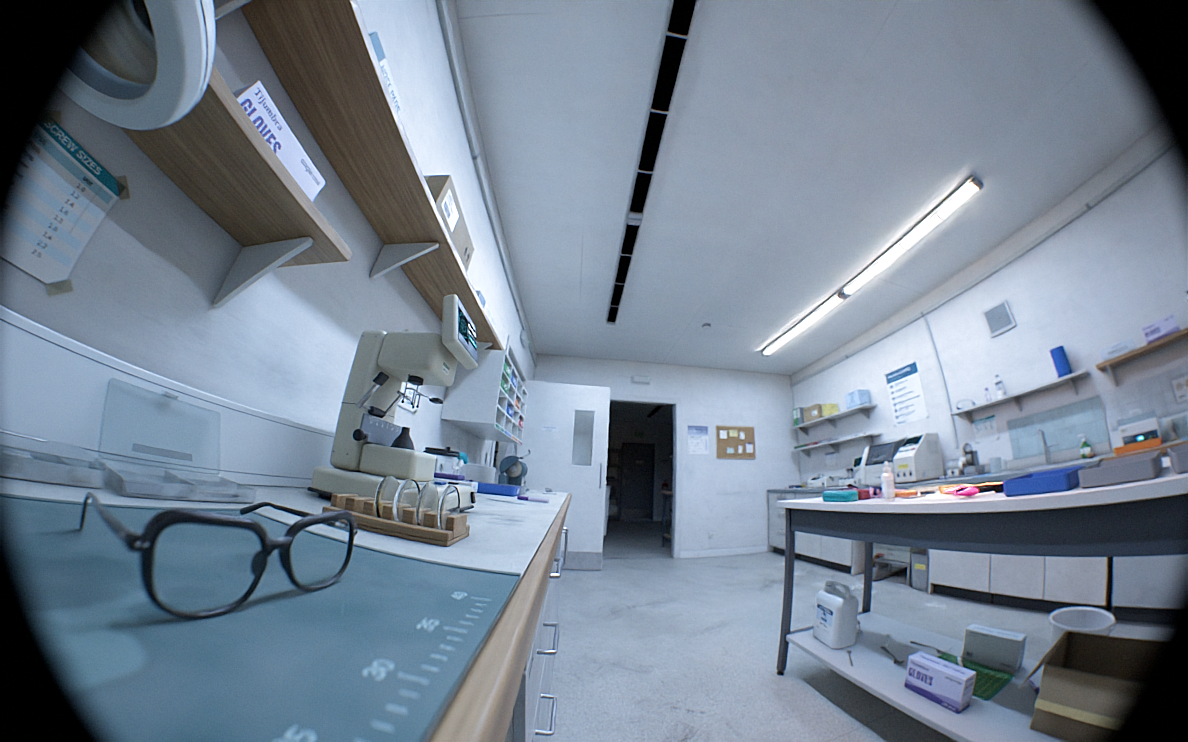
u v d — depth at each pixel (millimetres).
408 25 551
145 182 146
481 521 522
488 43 897
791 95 1025
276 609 90
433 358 567
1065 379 890
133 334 182
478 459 2011
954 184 1132
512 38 888
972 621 893
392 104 425
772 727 698
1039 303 1103
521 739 293
